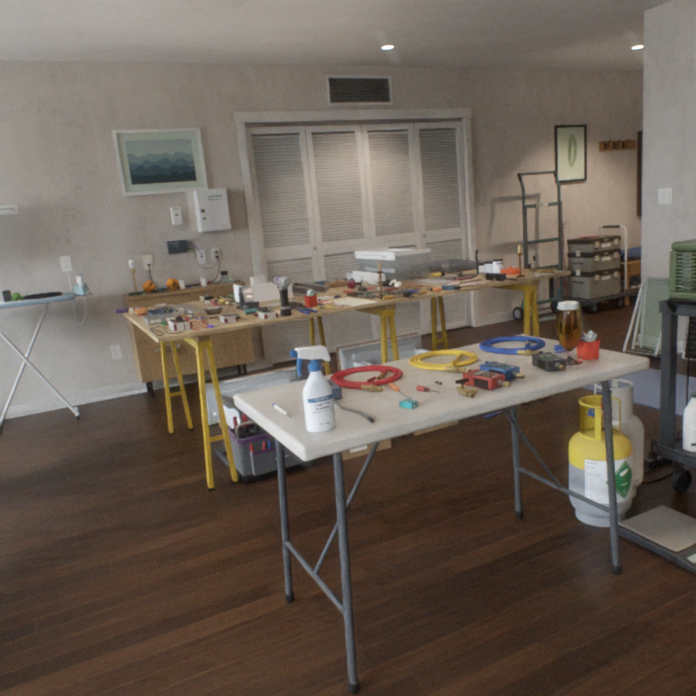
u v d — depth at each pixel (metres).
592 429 2.437
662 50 4.505
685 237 4.598
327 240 5.646
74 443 3.958
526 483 2.832
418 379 1.945
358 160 5.643
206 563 2.409
